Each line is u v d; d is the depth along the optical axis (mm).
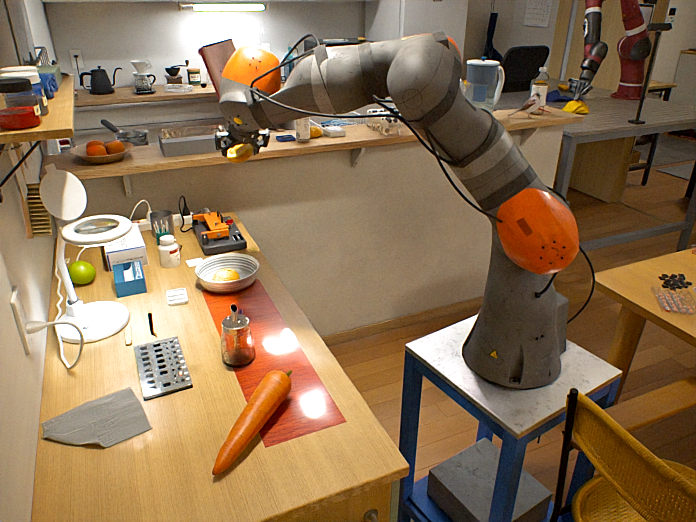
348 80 1073
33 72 1051
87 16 3596
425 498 1631
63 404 1082
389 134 2176
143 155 1889
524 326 1230
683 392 1367
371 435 1012
